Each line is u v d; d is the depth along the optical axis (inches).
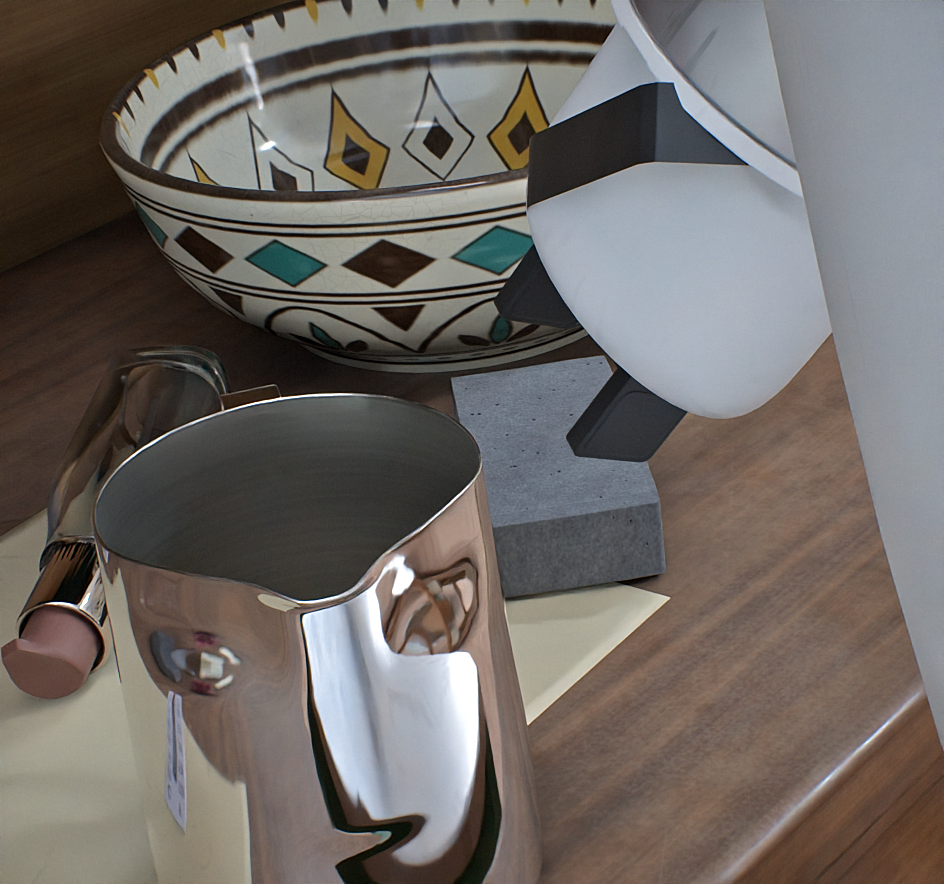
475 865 18.59
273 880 18.11
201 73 33.01
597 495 24.24
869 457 5.69
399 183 34.37
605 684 22.72
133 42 36.00
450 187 26.45
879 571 24.05
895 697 21.94
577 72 34.19
